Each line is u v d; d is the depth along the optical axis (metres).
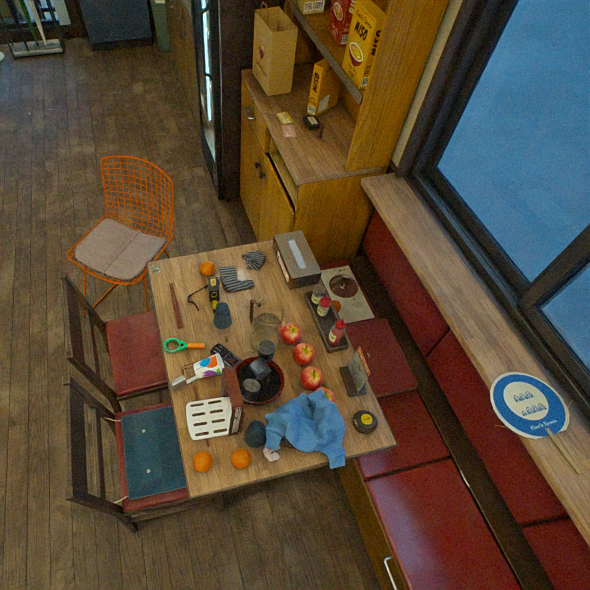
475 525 1.459
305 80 2.127
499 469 1.417
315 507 1.896
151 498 1.489
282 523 1.860
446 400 1.690
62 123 3.485
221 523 1.859
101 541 1.819
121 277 1.992
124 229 2.174
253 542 1.819
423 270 1.430
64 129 3.440
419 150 1.596
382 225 1.823
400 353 1.766
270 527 1.851
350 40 1.512
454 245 1.492
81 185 3.069
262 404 1.406
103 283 2.580
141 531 1.841
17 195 3.009
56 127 3.468
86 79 3.857
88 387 2.208
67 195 3.010
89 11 3.841
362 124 1.567
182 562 1.777
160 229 2.829
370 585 1.735
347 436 1.348
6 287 2.562
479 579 1.374
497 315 1.332
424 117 1.478
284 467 1.295
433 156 1.592
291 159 1.784
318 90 1.848
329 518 1.871
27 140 3.358
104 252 2.080
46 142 3.345
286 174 2.001
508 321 1.319
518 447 1.311
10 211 2.920
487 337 1.288
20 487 1.938
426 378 1.765
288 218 1.936
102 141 3.355
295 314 1.601
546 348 1.233
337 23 1.687
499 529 1.457
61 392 2.192
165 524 1.856
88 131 3.427
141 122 3.497
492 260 1.415
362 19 1.418
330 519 1.869
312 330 1.563
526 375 1.216
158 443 1.566
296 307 1.618
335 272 2.066
